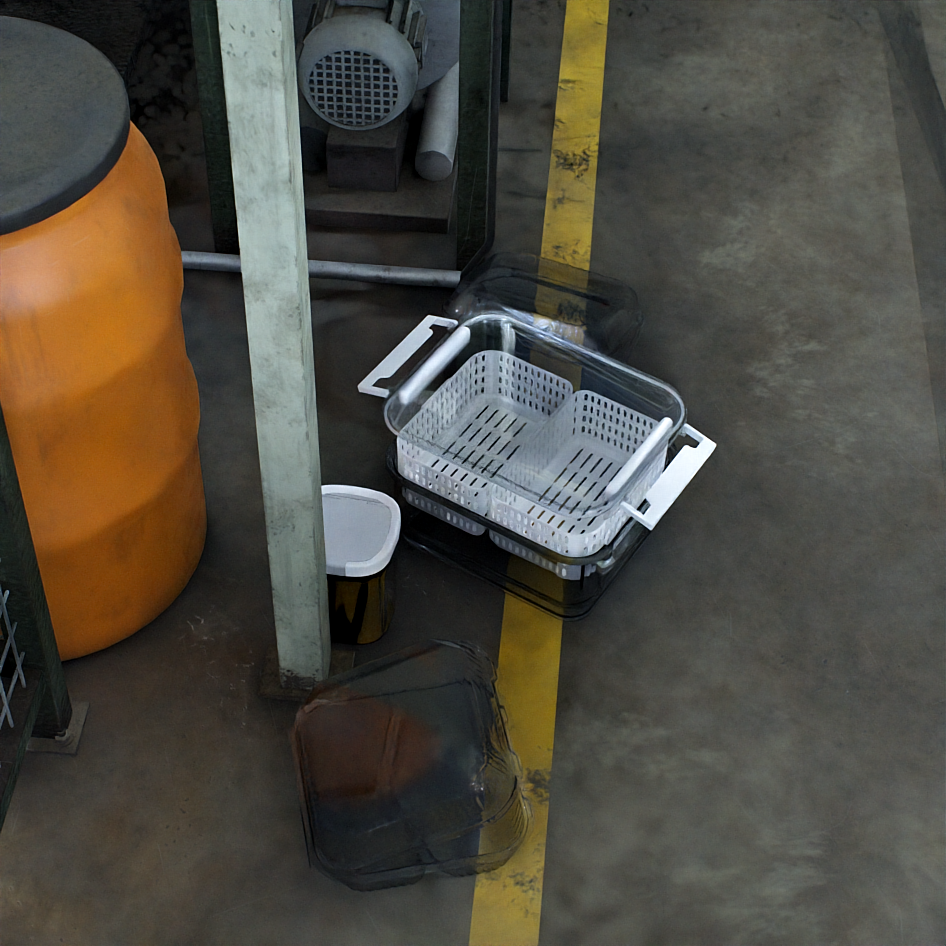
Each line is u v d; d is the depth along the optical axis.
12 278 1.734
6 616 1.843
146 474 1.999
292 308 1.673
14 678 1.903
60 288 1.759
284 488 1.849
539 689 2.105
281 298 1.666
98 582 2.044
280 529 1.894
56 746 2.034
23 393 1.806
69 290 1.764
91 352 1.827
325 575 2.009
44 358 1.793
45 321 1.763
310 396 1.785
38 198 1.705
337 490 2.108
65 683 2.022
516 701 2.093
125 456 1.953
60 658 2.104
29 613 1.879
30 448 1.864
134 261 1.820
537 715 2.081
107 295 1.802
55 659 1.974
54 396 1.820
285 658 2.051
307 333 1.732
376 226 2.660
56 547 1.964
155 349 1.904
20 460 1.871
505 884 1.931
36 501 1.918
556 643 2.152
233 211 2.547
